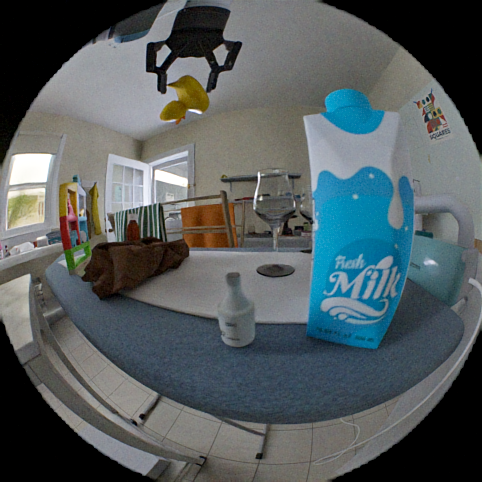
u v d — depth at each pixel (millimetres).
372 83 650
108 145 1523
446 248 72
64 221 161
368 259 56
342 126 51
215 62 118
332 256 71
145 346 79
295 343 86
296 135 1728
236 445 272
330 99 52
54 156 655
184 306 134
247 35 456
